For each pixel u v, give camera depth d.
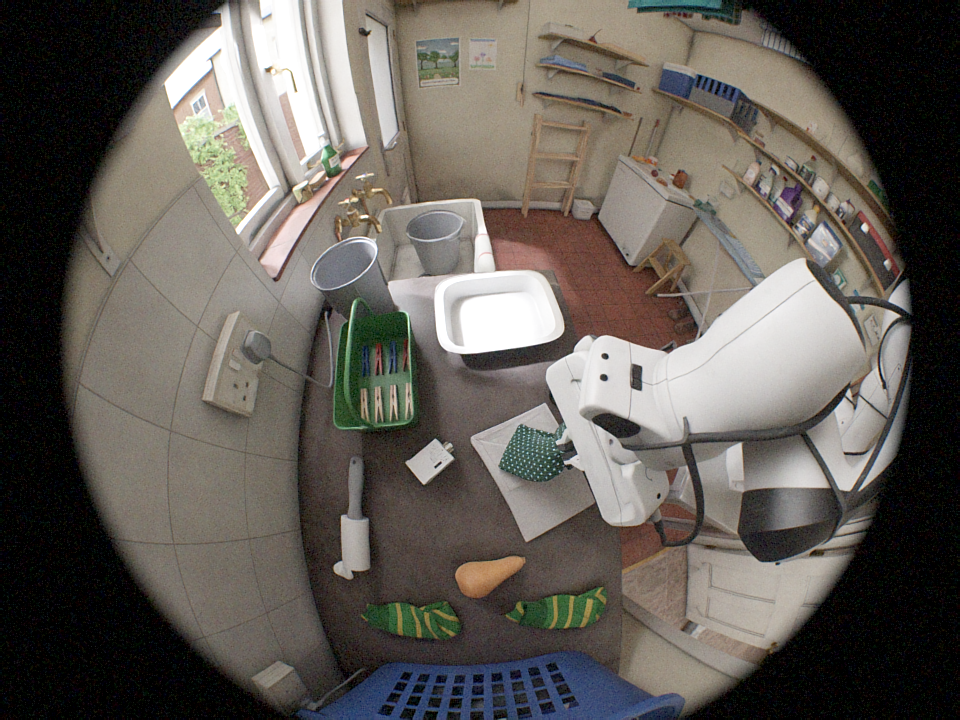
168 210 0.082
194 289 0.162
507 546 0.322
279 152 0.376
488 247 0.820
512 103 1.345
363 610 0.223
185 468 0.106
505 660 0.175
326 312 0.539
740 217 0.986
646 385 0.136
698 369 0.105
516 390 0.467
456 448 0.410
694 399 0.103
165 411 0.099
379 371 0.473
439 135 1.562
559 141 1.672
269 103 0.234
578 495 0.360
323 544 0.289
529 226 2.189
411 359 0.410
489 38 0.797
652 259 1.753
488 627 0.228
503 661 0.174
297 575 0.214
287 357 0.398
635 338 1.603
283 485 0.300
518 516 0.342
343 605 0.220
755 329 0.068
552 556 0.309
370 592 0.251
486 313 0.549
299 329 0.449
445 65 0.990
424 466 0.351
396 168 1.326
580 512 0.350
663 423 0.119
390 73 0.847
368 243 0.439
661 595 0.669
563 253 2.009
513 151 1.770
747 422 0.070
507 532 0.336
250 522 0.183
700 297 1.627
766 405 0.059
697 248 1.549
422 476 0.342
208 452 0.157
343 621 0.195
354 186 0.706
